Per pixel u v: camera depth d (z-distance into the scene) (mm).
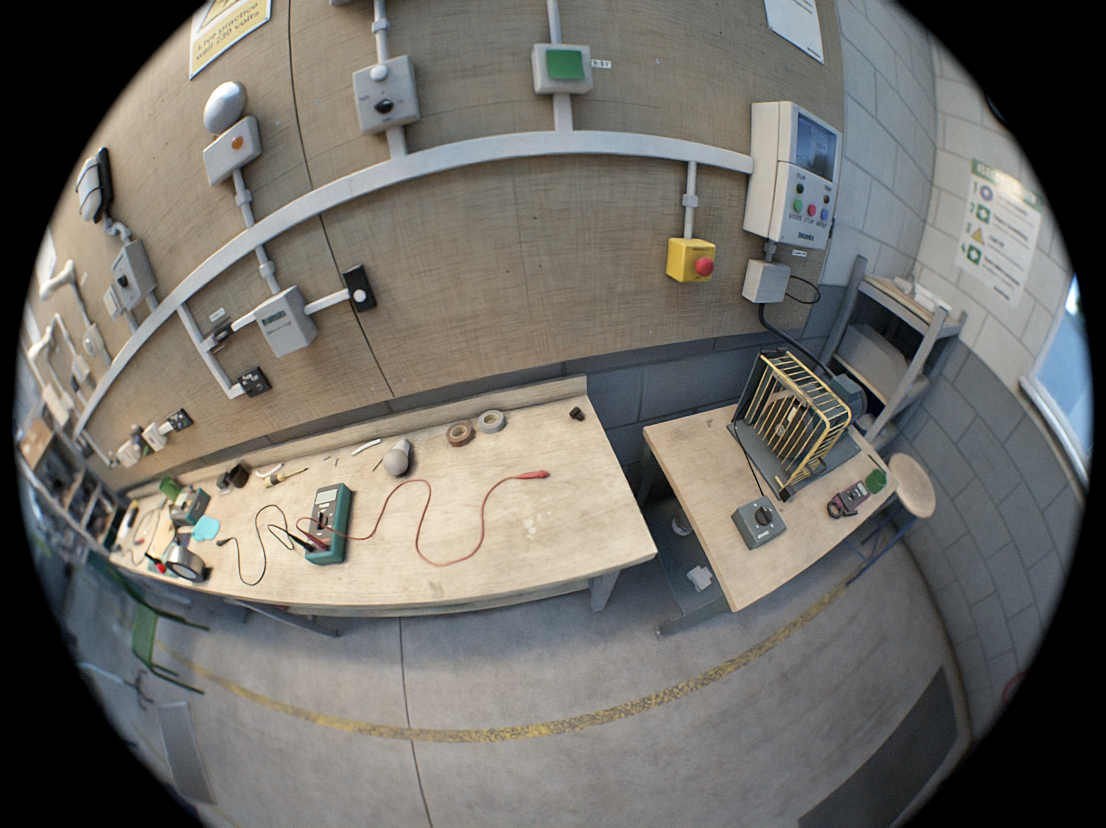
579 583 1006
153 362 297
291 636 900
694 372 828
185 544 419
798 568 484
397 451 602
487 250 459
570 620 1063
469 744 669
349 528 523
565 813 433
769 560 517
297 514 544
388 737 640
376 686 812
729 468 710
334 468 646
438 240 425
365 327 491
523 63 240
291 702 631
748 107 296
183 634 601
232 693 508
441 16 145
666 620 1013
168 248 190
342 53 140
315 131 224
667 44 215
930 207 390
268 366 465
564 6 160
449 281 480
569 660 939
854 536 1045
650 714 732
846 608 802
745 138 348
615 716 747
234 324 363
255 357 439
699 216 472
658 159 386
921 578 680
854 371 786
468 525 529
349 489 582
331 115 217
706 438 792
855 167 378
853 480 602
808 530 541
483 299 520
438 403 699
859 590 834
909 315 473
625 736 678
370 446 694
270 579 414
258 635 844
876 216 490
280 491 593
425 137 300
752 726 582
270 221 282
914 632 502
